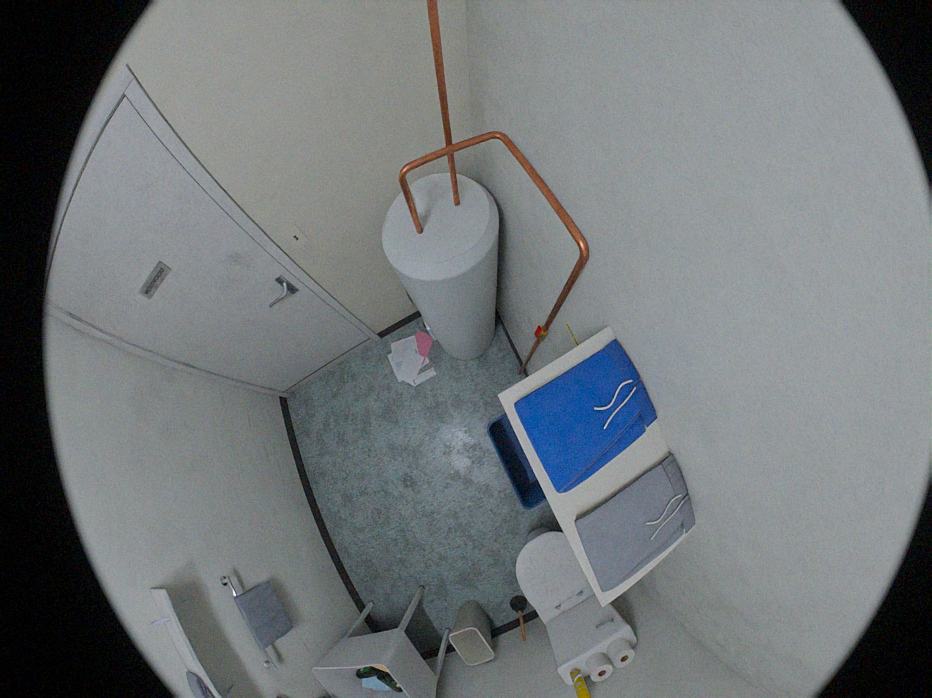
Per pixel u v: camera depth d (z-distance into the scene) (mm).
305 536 1291
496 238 898
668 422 526
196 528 535
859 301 92
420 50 541
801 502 185
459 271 840
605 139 379
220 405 1050
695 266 326
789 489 213
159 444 508
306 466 1675
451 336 1393
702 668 394
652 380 541
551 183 607
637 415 546
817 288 145
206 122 304
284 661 509
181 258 498
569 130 449
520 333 1568
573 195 549
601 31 248
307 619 852
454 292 938
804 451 187
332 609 1085
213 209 502
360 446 1750
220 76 248
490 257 923
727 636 351
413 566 1519
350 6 331
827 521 127
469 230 844
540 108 489
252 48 260
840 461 122
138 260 331
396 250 821
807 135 95
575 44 304
